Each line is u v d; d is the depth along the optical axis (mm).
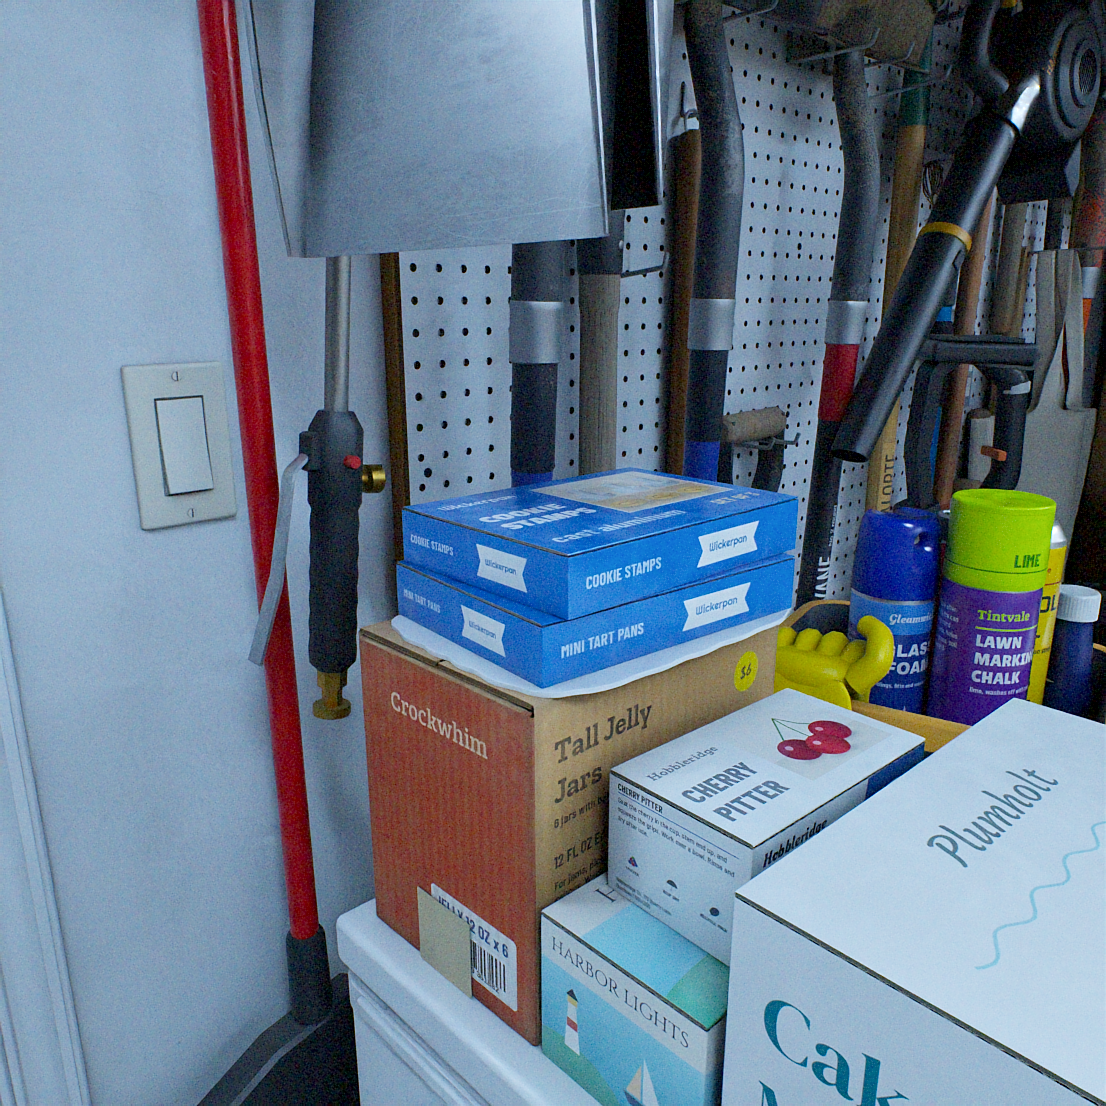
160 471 631
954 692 697
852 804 438
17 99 537
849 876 362
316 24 485
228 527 680
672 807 419
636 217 877
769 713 508
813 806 415
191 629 675
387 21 440
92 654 629
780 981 344
